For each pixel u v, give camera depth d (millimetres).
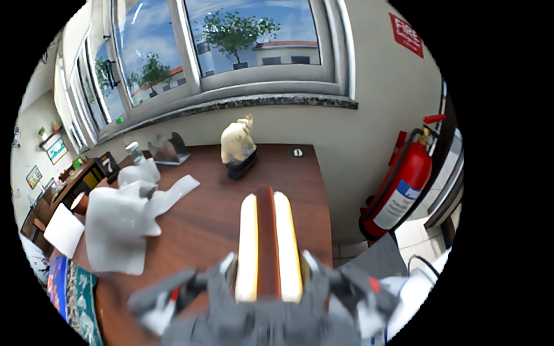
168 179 315
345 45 174
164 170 353
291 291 77
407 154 162
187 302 62
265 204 157
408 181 163
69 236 144
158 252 168
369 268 167
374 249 195
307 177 237
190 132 472
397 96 156
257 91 354
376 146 279
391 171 233
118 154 778
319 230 155
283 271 99
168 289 54
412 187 151
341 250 646
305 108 309
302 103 275
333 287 55
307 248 142
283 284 89
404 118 175
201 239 181
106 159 345
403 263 111
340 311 125
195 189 269
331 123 306
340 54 199
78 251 148
